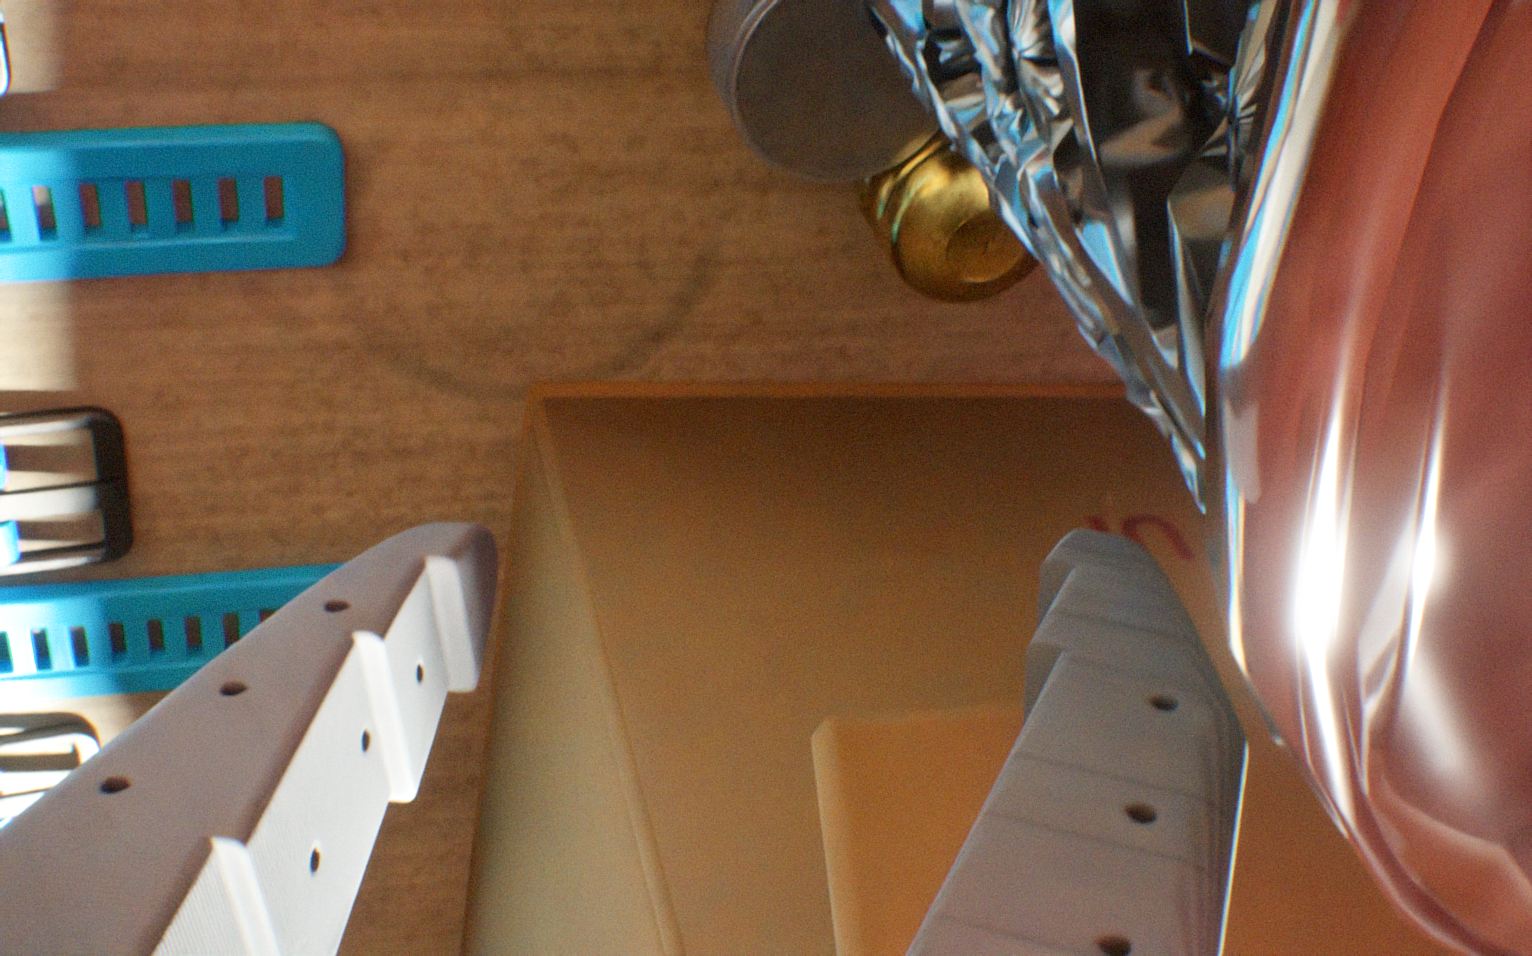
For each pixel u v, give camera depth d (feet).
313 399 0.809
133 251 0.720
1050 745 0.306
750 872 0.617
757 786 0.651
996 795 0.295
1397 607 0.165
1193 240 0.189
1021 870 0.278
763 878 0.616
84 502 0.793
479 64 0.721
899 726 0.443
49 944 0.266
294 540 0.860
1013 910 0.269
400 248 0.769
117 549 0.820
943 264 0.757
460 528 0.393
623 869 0.651
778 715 0.682
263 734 0.317
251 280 0.759
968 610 0.755
